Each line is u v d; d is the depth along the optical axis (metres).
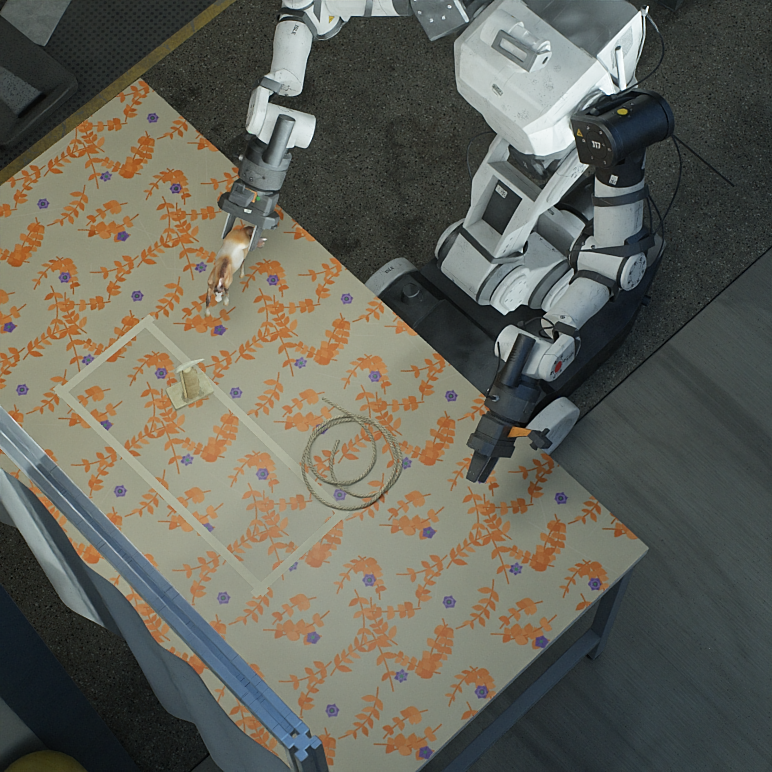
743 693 4.079
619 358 4.415
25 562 4.238
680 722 4.055
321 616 3.358
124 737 4.068
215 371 3.562
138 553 2.546
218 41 4.809
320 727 3.275
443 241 3.858
